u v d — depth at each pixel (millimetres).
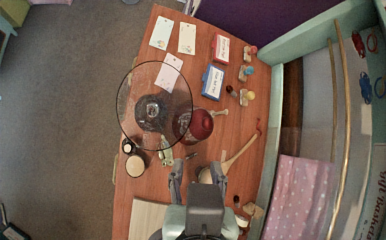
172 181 153
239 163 514
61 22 1018
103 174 1153
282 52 463
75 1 1057
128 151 313
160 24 441
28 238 739
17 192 791
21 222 759
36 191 899
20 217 764
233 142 508
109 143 1182
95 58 1151
